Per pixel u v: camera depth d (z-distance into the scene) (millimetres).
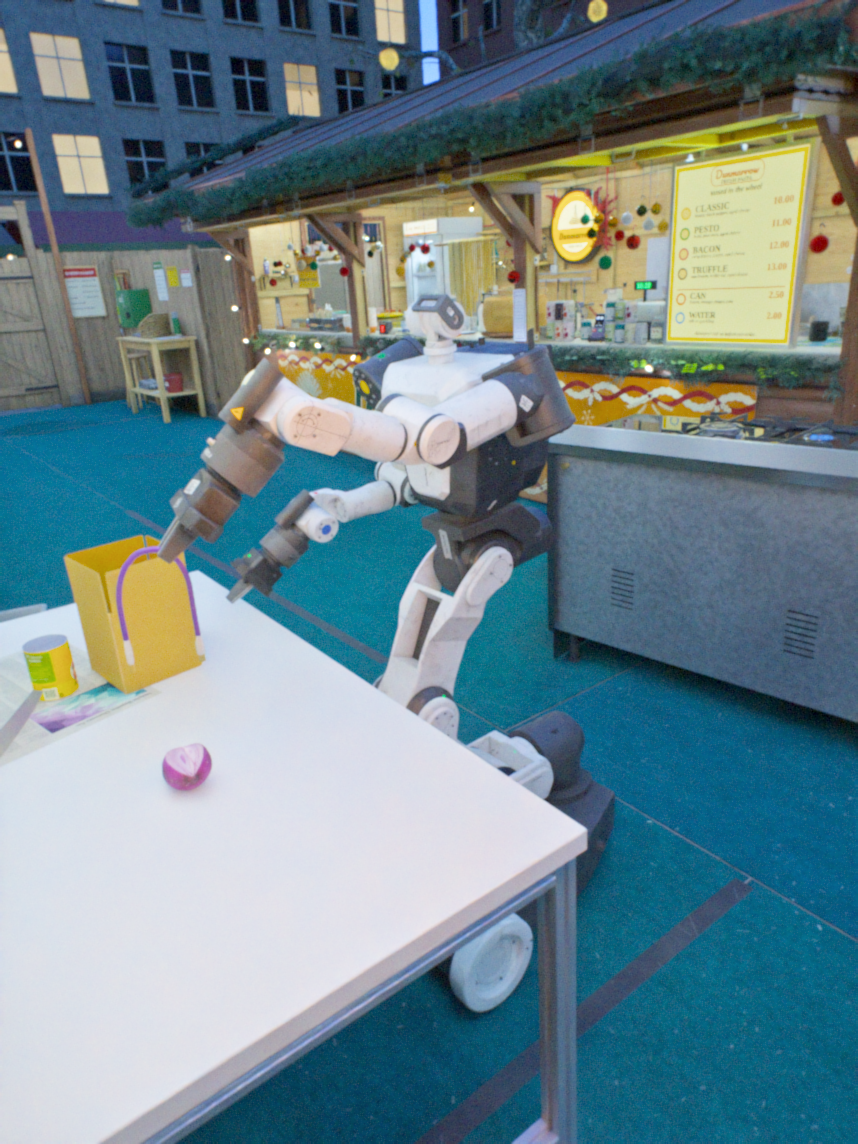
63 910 977
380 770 1203
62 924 956
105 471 6858
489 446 1520
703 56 2673
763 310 3806
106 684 1520
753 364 3718
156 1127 749
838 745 2494
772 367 3667
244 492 1070
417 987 1748
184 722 1371
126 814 1143
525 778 1889
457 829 1067
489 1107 1497
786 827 2158
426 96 5519
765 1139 1423
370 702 1395
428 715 1633
